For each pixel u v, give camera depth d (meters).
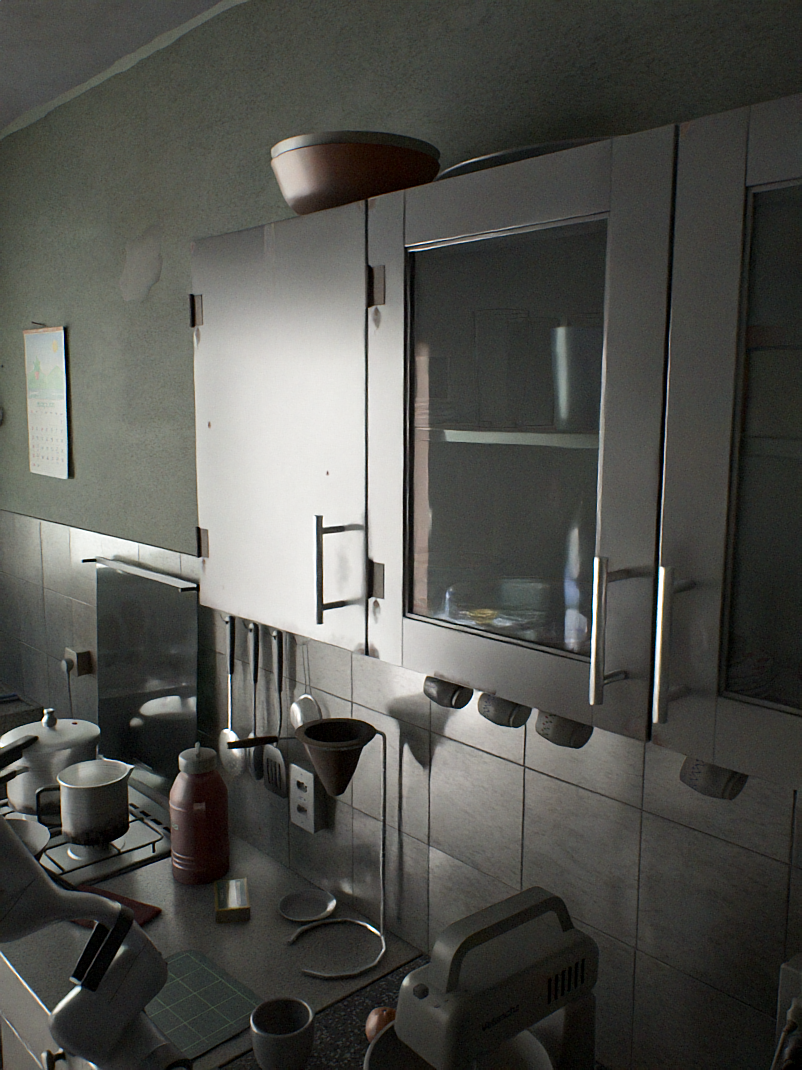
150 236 2.044
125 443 2.229
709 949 1.167
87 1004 1.062
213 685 2.014
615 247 0.827
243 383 1.284
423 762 1.532
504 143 1.298
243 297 1.264
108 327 2.238
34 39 1.934
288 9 1.622
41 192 2.450
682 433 0.795
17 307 2.648
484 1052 1.009
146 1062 1.074
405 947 1.595
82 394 2.385
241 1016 1.410
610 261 0.832
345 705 1.673
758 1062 1.131
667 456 0.808
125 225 2.127
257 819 1.933
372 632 1.128
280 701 1.793
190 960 1.551
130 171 2.087
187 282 1.952
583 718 0.903
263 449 1.263
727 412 0.763
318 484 1.180
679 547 0.808
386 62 1.455
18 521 2.773
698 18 1.071
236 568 1.342
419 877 1.568
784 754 0.755
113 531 2.323
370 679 1.614
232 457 1.322
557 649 0.925
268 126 1.696
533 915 1.084
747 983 1.132
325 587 1.189
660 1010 1.230
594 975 1.124
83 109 2.230
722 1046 1.166
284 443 1.226
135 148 2.061
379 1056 1.099
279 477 1.241
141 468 2.181
